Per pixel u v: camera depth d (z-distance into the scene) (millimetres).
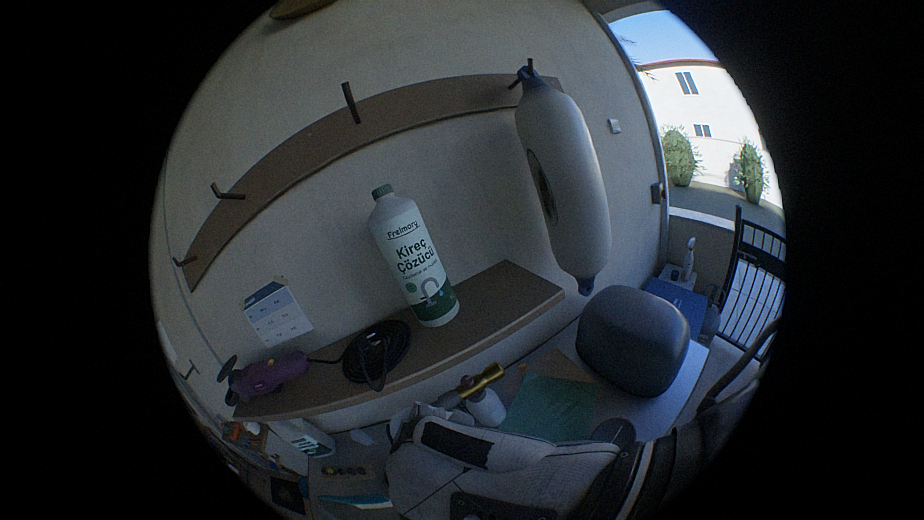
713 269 563
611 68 470
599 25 372
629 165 617
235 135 162
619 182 606
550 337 642
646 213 756
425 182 382
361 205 349
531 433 358
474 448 52
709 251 580
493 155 415
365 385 245
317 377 276
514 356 609
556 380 477
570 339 595
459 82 318
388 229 265
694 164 2475
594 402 359
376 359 292
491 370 383
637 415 256
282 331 329
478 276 454
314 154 266
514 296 342
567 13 314
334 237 344
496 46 327
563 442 51
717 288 508
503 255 489
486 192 433
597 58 432
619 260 718
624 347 343
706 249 603
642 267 862
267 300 302
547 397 439
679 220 773
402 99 295
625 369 331
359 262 375
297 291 333
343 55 220
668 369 236
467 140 387
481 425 429
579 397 394
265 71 128
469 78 321
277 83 172
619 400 326
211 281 204
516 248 498
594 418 321
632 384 314
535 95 271
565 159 295
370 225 271
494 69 351
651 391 268
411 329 352
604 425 265
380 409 486
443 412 109
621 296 451
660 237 924
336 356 330
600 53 429
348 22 169
